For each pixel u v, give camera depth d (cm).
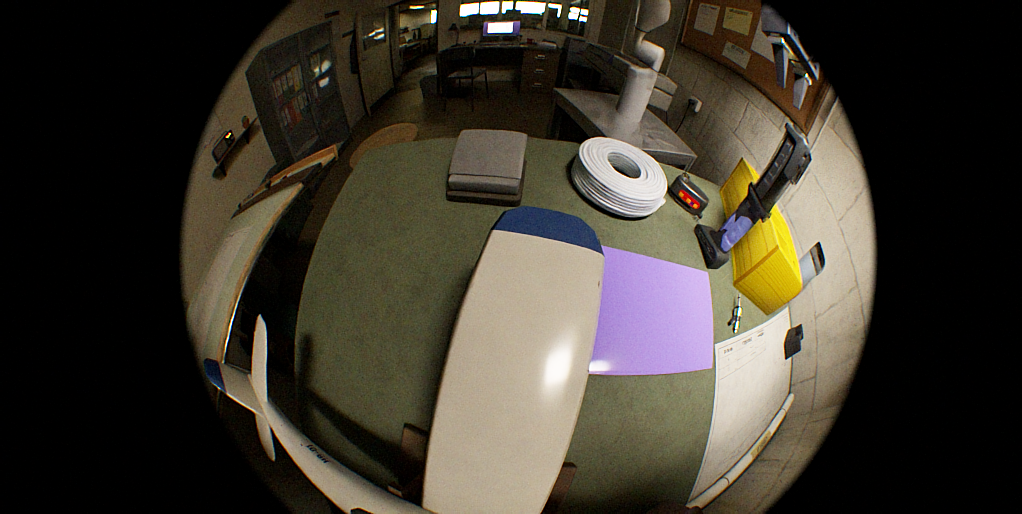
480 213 33.4
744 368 22.6
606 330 25.7
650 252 32.9
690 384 22.8
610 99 68.2
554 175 38.6
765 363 22.1
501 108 213.5
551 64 196.0
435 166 38.0
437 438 9.2
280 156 77.0
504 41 199.9
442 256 29.6
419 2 275.5
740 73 28.5
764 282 24.5
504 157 31.5
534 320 12.7
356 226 30.6
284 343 38.7
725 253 29.6
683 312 27.3
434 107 215.2
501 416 10.2
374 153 40.3
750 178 29.6
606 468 17.1
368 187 34.9
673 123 107.0
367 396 19.0
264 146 49.5
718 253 29.4
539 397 10.8
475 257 30.0
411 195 34.3
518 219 15.8
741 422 16.2
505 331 12.4
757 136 40.3
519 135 32.3
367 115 220.7
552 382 11.2
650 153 53.1
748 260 28.0
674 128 107.5
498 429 9.8
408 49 598.6
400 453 14.6
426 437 16.6
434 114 205.0
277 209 20.1
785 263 17.8
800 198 23.1
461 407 10.3
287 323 28.9
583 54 143.6
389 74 209.4
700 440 17.1
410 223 31.7
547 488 7.9
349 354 21.2
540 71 206.3
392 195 34.1
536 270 14.1
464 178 31.5
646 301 27.8
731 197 39.1
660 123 65.1
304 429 10.4
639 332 25.7
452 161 31.3
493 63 237.5
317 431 11.9
